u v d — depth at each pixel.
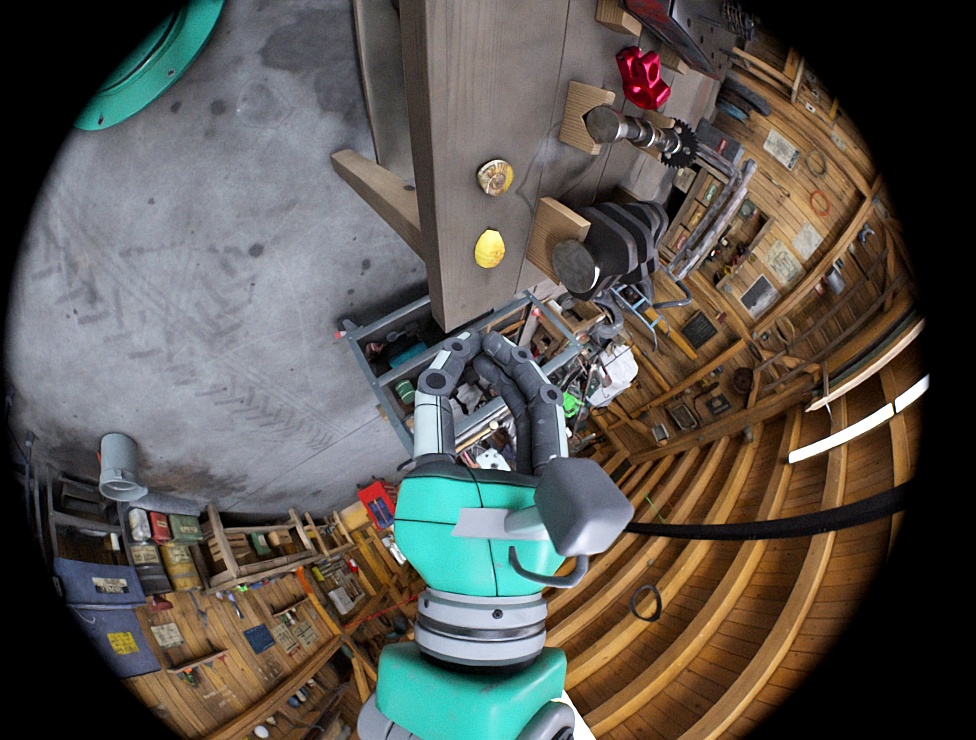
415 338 1.489
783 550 0.767
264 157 0.478
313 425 1.864
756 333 2.157
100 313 0.287
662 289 3.553
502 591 0.077
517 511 0.085
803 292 1.243
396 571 5.993
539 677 0.051
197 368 0.828
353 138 0.610
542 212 0.303
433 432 0.131
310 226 0.791
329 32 0.230
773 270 1.621
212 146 0.325
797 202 0.826
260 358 1.085
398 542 0.097
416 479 0.109
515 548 0.088
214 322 0.769
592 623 2.162
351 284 1.142
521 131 0.192
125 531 0.500
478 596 0.076
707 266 2.592
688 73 0.128
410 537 0.095
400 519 0.101
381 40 0.235
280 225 0.706
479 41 0.093
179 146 0.238
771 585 0.618
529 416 0.169
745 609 0.680
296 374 1.348
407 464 0.967
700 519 2.426
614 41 0.096
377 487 4.013
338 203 0.789
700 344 3.309
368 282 1.198
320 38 0.237
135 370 0.540
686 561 1.795
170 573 0.774
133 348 0.491
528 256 0.382
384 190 0.440
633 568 2.498
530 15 0.071
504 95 0.149
